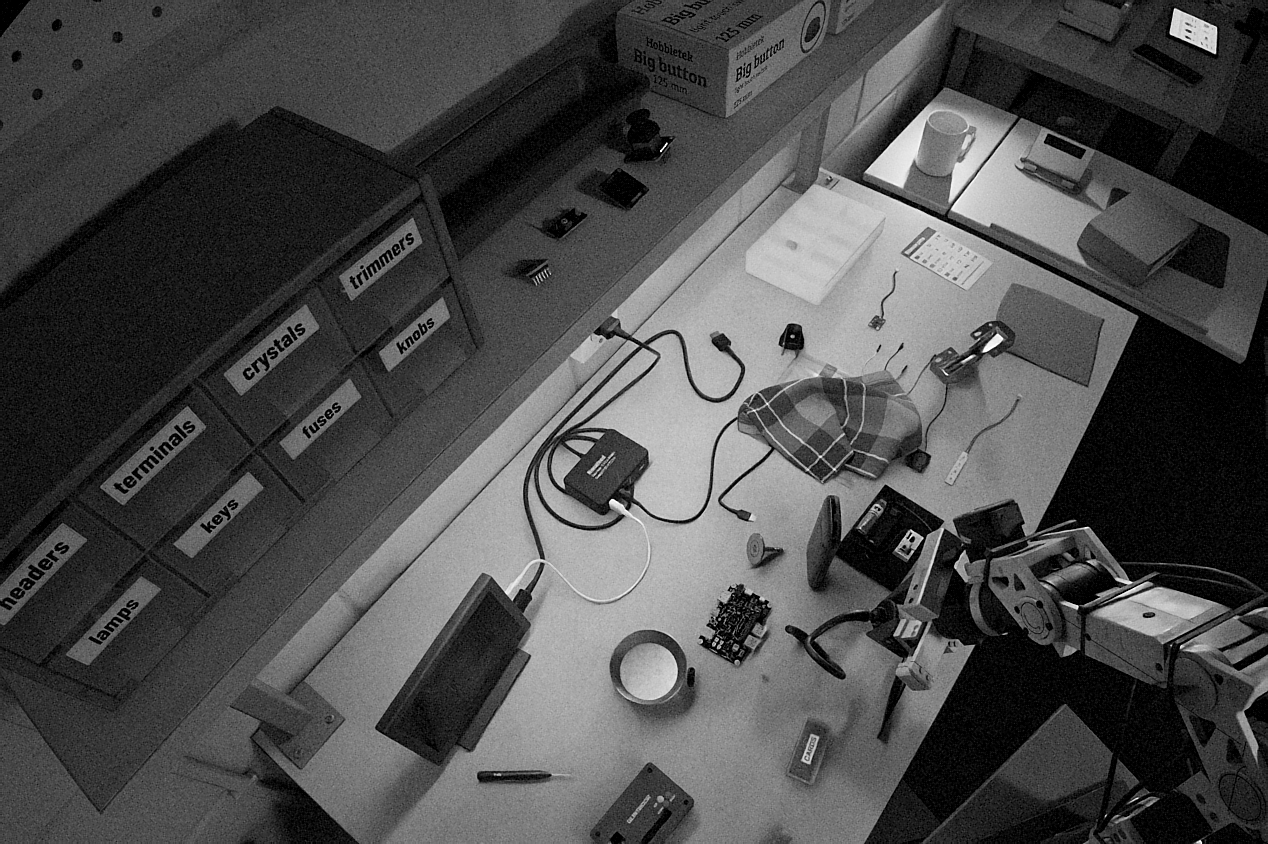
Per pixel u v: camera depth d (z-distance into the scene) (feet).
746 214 3.632
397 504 1.319
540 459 2.956
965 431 3.003
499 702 2.496
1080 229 4.060
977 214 4.115
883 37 2.017
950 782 5.017
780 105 1.844
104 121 1.128
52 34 0.897
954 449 2.963
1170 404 6.504
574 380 3.115
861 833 2.293
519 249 1.603
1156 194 4.229
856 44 1.995
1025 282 3.405
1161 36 4.519
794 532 2.802
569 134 1.785
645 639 2.549
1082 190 4.232
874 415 2.911
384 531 1.330
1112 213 3.882
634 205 1.658
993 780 2.331
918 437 2.918
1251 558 5.745
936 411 3.054
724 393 3.122
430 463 1.344
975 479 2.894
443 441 1.365
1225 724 1.291
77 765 1.088
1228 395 6.551
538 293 1.537
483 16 1.687
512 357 1.456
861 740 2.431
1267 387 6.597
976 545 2.044
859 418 2.966
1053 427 3.006
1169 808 1.546
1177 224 3.847
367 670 2.583
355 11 1.408
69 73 0.965
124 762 1.091
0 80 0.865
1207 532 5.871
